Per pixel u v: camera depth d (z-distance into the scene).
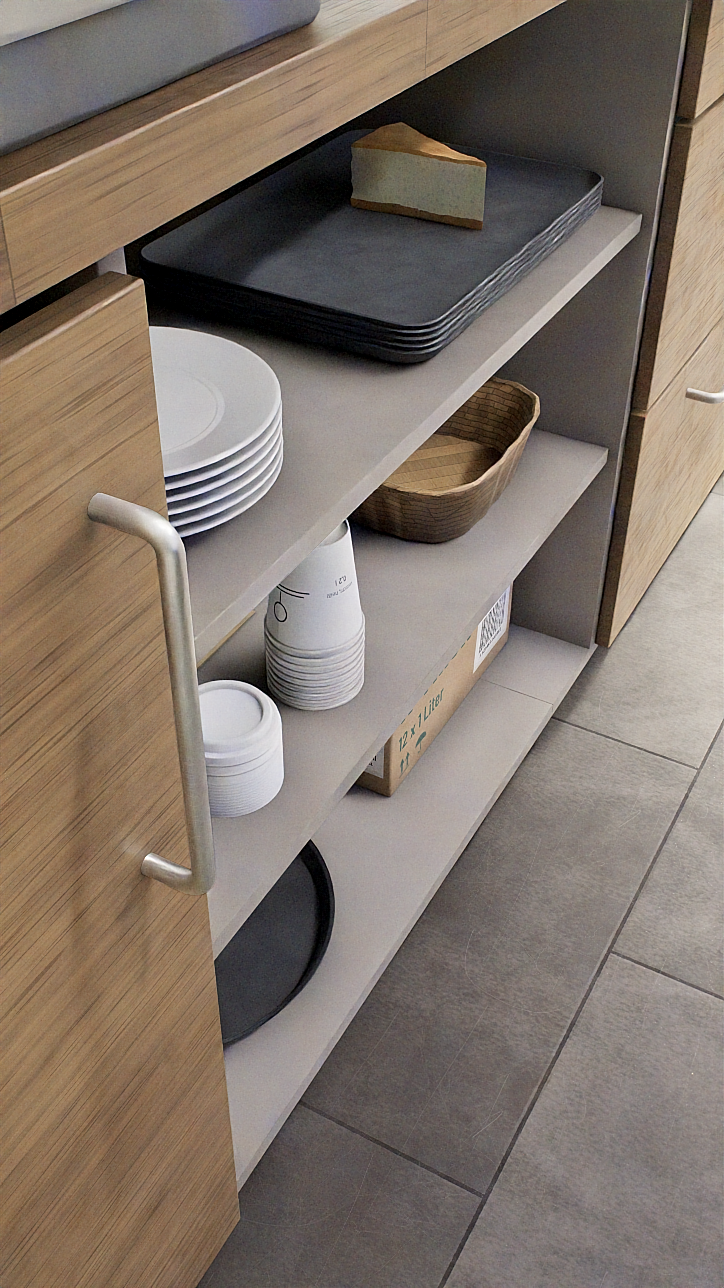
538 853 1.428
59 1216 0.714
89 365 0.505
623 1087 1.205
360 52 0.606
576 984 1.294
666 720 1.598
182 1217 0.880
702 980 1.299
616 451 1.361
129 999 0.707
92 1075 0.696
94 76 0.479
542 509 1.270
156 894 0.696
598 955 1.322
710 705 1.621
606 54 1.144
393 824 1.308
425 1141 1.161
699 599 1.791
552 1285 1.063
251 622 1.127
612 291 1.264
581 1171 1.140
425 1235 1.095
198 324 1.015
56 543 0.522
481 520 1.254
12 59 0.441
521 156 1.234
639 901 1.377
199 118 0.513
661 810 1.480
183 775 0.606
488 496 1.230
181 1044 0.788
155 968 0.723
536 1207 1.115
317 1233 1.095
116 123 0.487
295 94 0.568
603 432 1.356
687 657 1.693
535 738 1.427
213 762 0.915
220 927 0.870
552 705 1.450
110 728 0.603
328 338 0.969
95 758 0.599
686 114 1.151
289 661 1.015
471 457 1.334
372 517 1.221
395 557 1.205
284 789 0.971
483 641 1.448
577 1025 1.257
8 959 0.587
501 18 0.729
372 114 1.285
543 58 1.173
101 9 0.381
